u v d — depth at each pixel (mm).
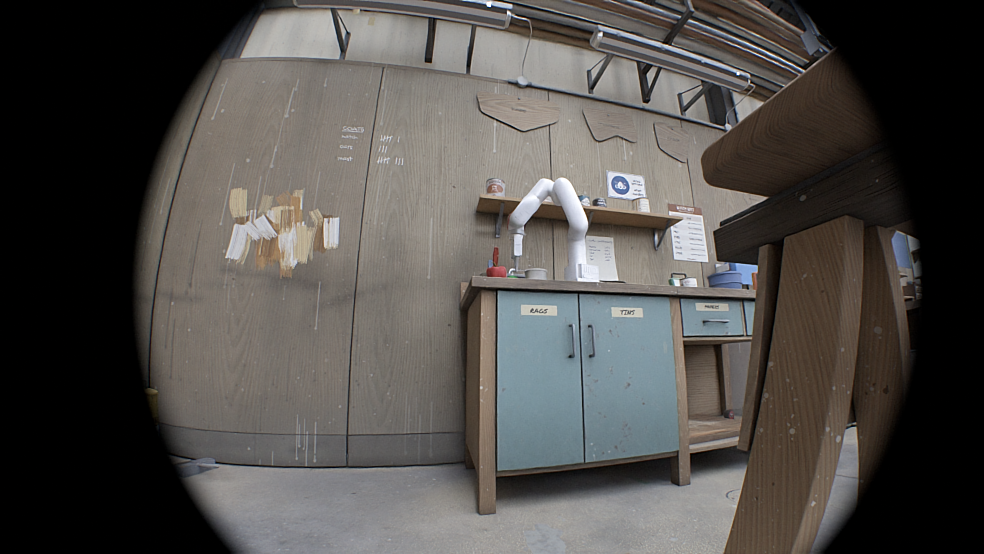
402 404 1747
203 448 1448
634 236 2300
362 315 1780
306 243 1771
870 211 253
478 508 1186
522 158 2199
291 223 1768
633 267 2251
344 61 2021
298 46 2192
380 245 1871
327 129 1915
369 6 1692
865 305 305
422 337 1836
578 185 2265
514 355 1286
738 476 1417
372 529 1019
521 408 1255
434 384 1806
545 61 2705
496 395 1249
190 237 1612
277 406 1590
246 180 1744
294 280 1723
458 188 2050
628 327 1429
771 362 295
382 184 1938
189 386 1486
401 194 1955
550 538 991
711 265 2424
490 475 1194
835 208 273
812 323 268
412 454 1711
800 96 209
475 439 1319
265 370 1607
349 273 1803
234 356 1578
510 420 1237
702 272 2394
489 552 913
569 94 2399
